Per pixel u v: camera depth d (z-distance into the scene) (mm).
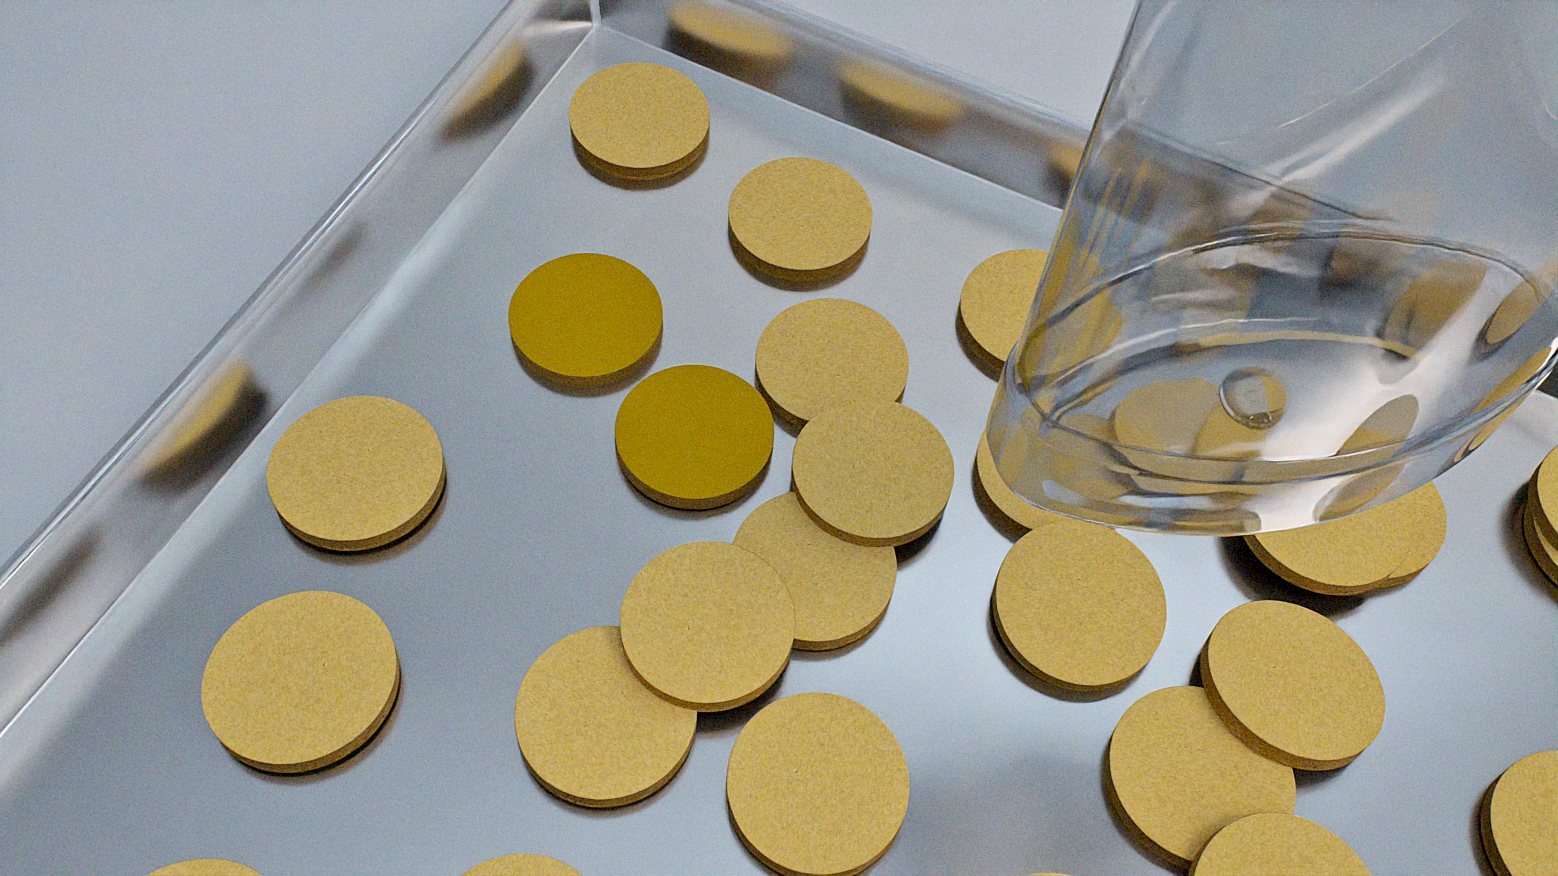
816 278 400
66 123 414
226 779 322
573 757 321
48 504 354
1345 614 357
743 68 434
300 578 346
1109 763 329
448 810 320
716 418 370
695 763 328
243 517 354
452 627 342
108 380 372
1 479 357
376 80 429
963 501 367
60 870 311
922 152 425
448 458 365
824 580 347
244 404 359
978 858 321
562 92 431
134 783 320
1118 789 326
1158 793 326
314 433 359
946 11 458
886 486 356
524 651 340
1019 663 345
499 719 331
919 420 367
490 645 340
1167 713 336
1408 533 358
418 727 329
